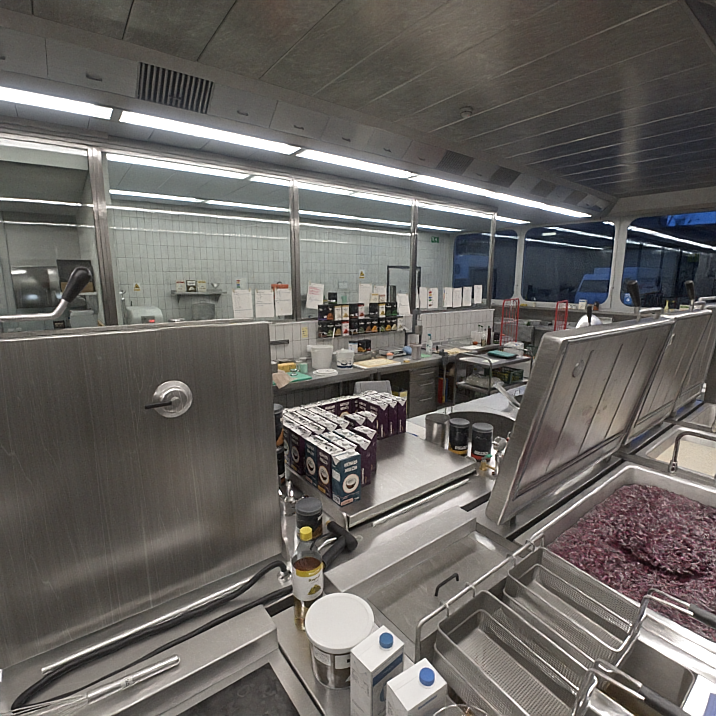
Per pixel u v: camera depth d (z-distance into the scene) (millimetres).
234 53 2561
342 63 2692
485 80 2908
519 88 3023
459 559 1337
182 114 2924
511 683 923
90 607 1007
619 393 1764
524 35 2346
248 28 2297
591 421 1664
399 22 2244
